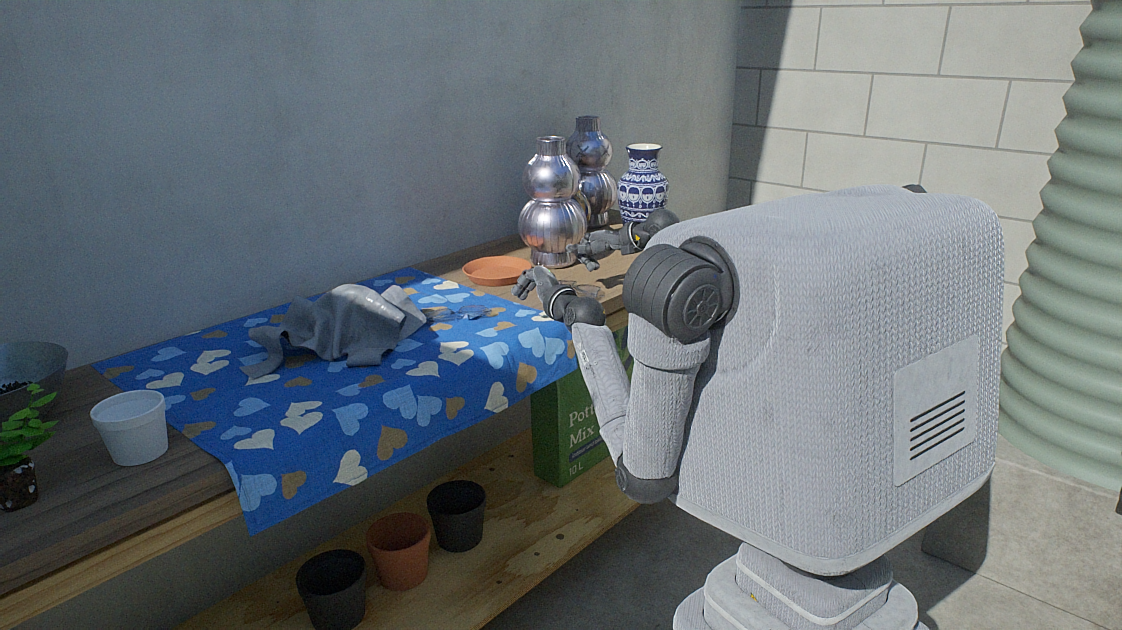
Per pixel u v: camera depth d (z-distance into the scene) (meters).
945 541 2.045
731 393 0.965
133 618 1.556
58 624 1.446
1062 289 1.756
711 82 2.638
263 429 1.127
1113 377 1.702
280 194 1.556
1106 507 1.750
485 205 1.990
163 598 1.594
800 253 0.851
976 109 2.259
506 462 2.150
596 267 1.604
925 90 2.336
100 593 1.491
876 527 0.933
